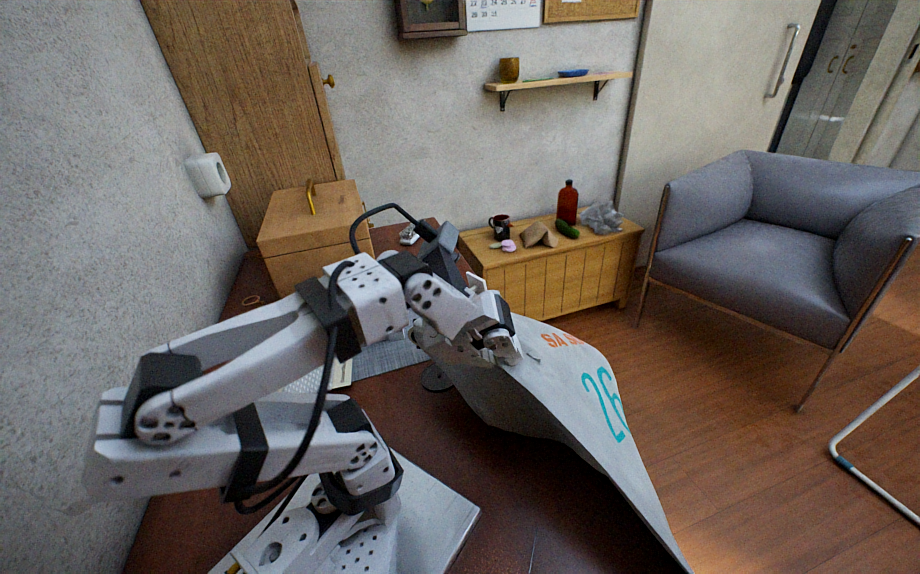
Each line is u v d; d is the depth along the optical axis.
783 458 1.225
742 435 1.303
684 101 1.786
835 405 1.381
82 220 0.374
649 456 1.259
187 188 0.632
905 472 1.163
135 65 0.556
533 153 1.720
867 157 2.445
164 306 0.481
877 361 1.545
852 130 2.444
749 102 1.916
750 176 1.632
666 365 1.598
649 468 1.224
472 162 1.646
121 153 0.468
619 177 1.924
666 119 1.803
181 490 0.178
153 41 0.637
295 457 0.165
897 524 1.046
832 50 2.759
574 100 1.657
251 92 0.730
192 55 0.675
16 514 0.251
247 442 0.193
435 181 1.634
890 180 1.371
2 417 0.256
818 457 1.220
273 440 0.204
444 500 0.340
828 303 1.193
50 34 0.392
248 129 0.759
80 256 0.361
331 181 0.861
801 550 1.008
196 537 0.337
